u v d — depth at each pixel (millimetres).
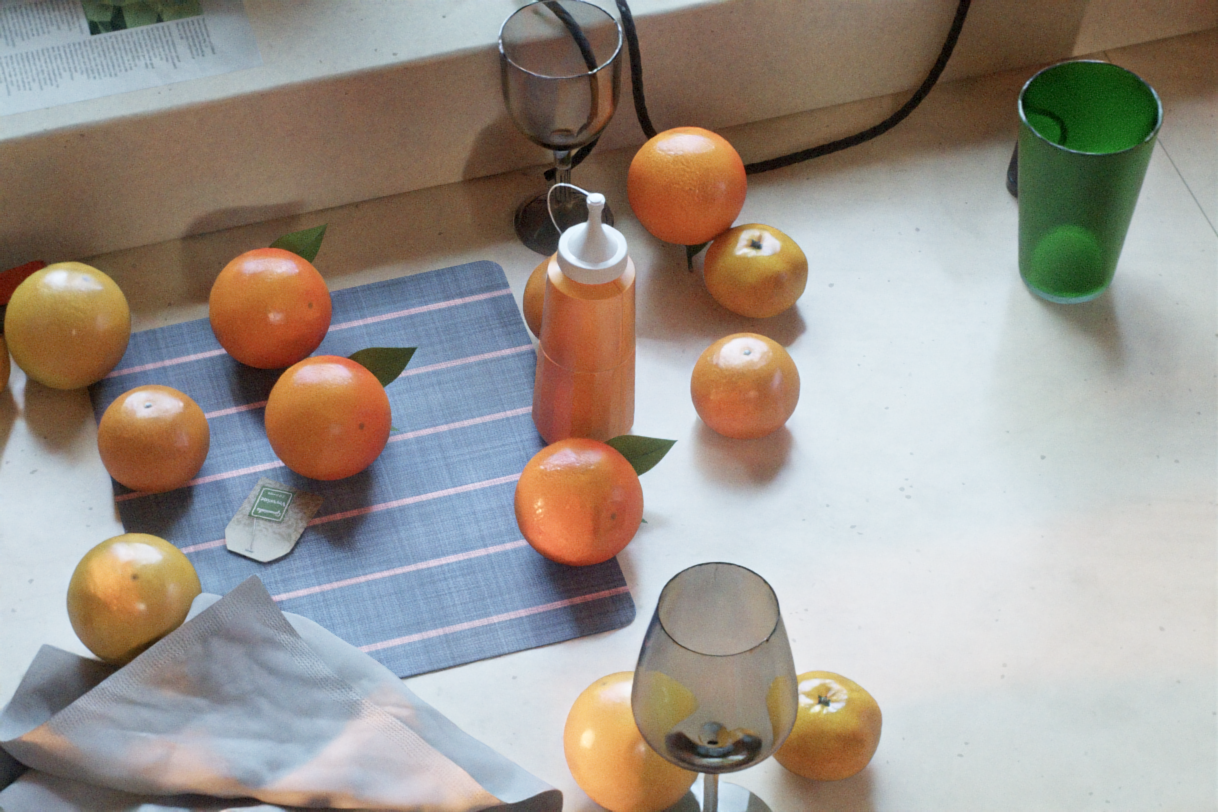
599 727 1716
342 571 1883
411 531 1903
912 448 1948
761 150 2131
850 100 2160
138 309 2034
